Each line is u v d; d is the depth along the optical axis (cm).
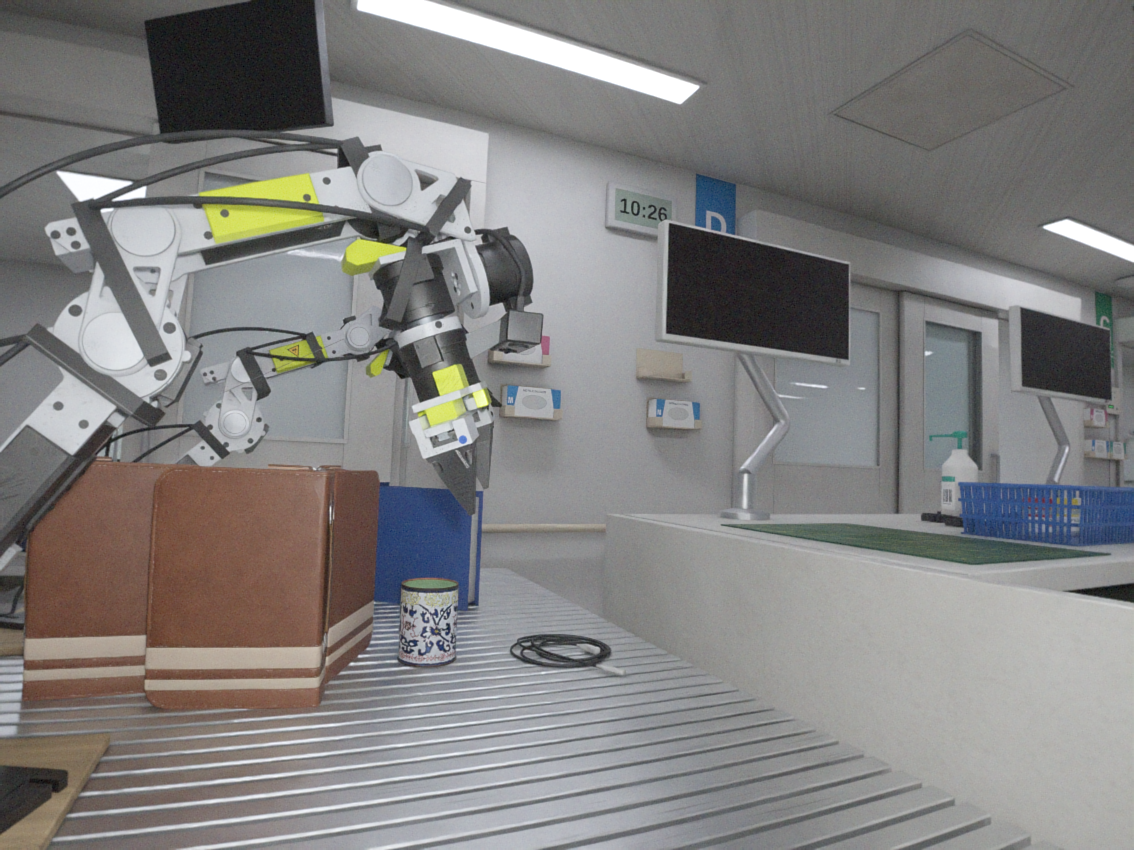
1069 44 197.7
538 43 214.4
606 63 224.1
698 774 55.4
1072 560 73.6
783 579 80.6
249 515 66.3
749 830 46.9
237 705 65.1
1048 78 216.4
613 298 287.5
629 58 221.8
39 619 63.3
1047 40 197.0
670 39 211.6
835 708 71.4
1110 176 283.6
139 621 67.4
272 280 219.9
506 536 263.0
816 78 228.5
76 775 46.7
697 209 307.5
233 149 214.8
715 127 266.9
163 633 63.8
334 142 50.8
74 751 50.5
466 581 114.6
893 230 363.8
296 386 221.8
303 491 67.6
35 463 41.0
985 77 219.2
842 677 70.8
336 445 225.1
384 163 51.5
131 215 43.6
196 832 42.7
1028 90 224.4
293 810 46.5
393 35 214.3
